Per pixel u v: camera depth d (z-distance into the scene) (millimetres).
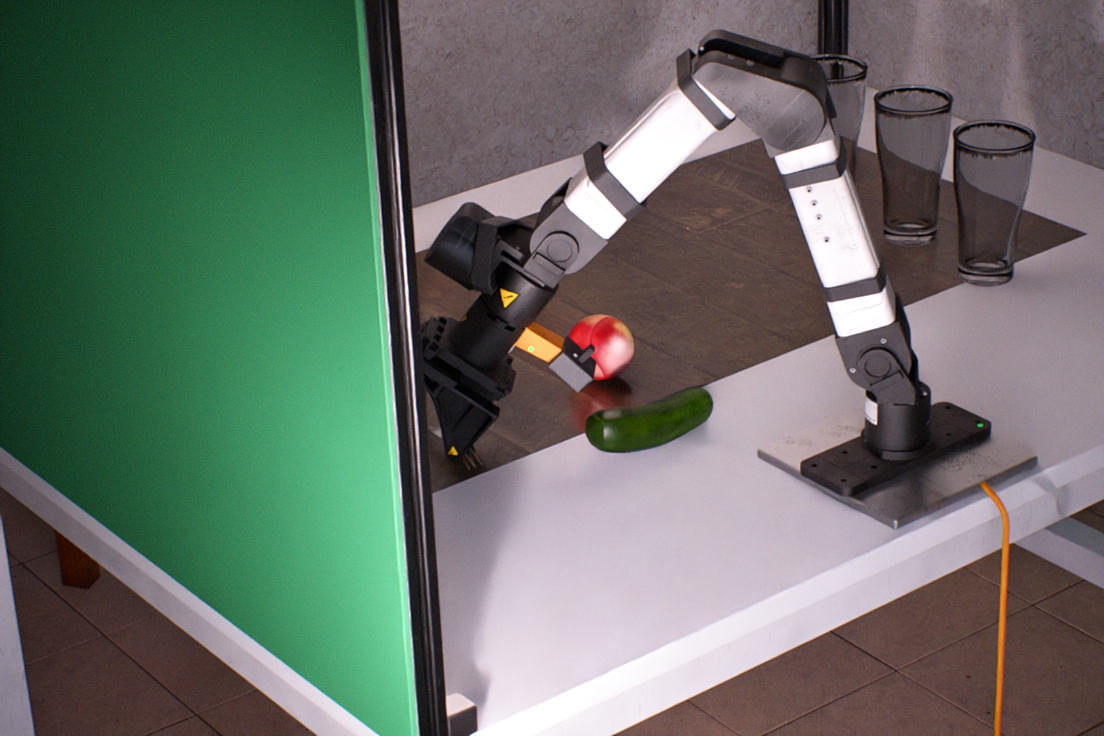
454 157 3126
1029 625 3542
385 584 2010
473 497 2457
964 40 3267
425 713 2054
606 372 2642
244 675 2317
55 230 2311
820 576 2306
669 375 2676
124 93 2113
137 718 3415
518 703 2137
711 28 3320
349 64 1813
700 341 2747
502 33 3108
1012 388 2623
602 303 2843
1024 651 3484
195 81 2007
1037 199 3067
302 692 2207
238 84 1952
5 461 2603
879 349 2395
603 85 3237
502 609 2272
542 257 2386
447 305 2853
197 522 2258
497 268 2452
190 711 3426
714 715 3372
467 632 2240
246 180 1989
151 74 2064
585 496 2451
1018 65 3205
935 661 3469
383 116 1828
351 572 2050
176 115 2051
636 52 3253
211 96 1993
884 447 2453
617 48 3231
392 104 1831
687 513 2415
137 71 2082
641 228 3029
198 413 2188
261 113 1937
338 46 1817
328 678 2143
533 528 2400
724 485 2461
